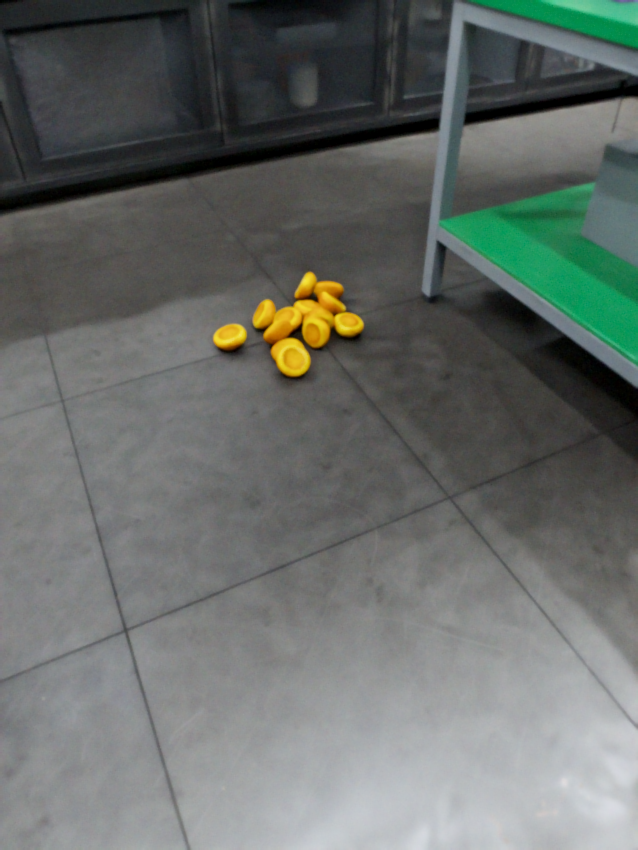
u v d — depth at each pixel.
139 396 1.352
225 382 1.384
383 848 0.743
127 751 0.826
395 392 1.355
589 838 0.747
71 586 1.011
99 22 1.872
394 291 1.651
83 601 0.991
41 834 0.754
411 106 2.409
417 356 1.447
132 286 1.681
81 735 0.841
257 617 0.970
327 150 2.393
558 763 0.811
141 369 1.420
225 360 1.441
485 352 1.456
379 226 1.924
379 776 0.802
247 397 1.347
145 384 1.381
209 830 0.758
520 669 0.905
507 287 1.305
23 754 0.823
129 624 0.962
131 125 2.081
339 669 0.908
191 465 1.204
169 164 2.139
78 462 1.211
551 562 1.038
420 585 1.009
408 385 1.372
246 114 2.157
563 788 0.789
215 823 0.764
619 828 0.754
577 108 2.764
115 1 1.775
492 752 0.822
